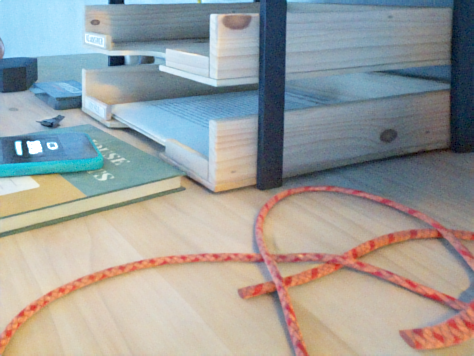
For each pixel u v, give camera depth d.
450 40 0.450
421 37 0.434
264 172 0.362
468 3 0.447
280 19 0.360
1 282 0.249
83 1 1.506
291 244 0.286
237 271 0.259
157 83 0.618
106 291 0.242
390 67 0.420
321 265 0.259
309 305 0.235
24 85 0.716
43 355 0.202
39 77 0.821
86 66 0.937
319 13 0.384
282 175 0.369
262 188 0.362
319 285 0.249
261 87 0.359
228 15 0.349
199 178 0.369
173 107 0.564
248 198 0.350
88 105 0.567
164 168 0.373
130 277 0.253
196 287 0.245
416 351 0.222
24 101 0.652
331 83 0.620
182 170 0.390
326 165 0.396
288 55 0.373
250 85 0.677
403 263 0.275
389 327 0.230
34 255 0.275
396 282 0.253
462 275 0.274
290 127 0.378
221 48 0.348
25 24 2.139
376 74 0.562
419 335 0.224
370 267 0.256
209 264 0.265
